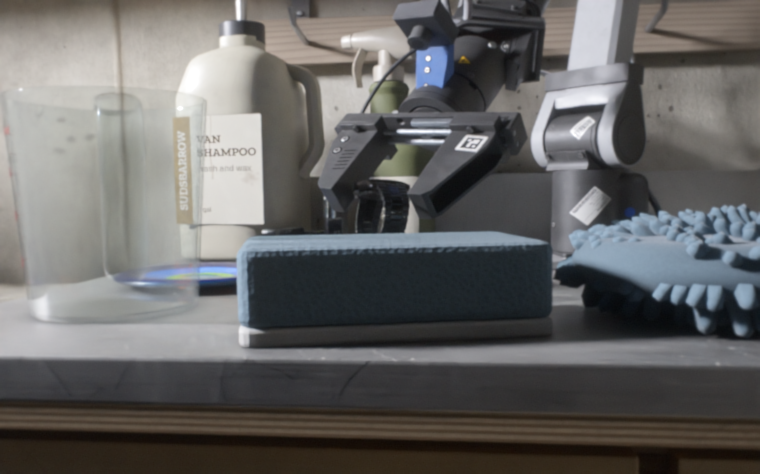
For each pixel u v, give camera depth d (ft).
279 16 2.931
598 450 1.057
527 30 1.884
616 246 1.237
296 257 1.109
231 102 2.350
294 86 2.530
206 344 1.148
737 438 0.987
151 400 1.076
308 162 2.532
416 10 1.660
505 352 1.067
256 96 2.353
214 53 2.426
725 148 2.777
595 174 2.225
